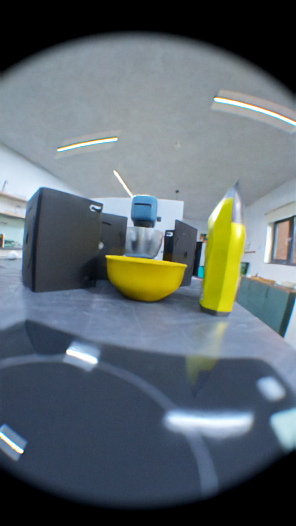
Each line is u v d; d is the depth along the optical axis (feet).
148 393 0.214
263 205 8.884
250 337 0.532
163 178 10.022
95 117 4.639
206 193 11.180
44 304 0.678
